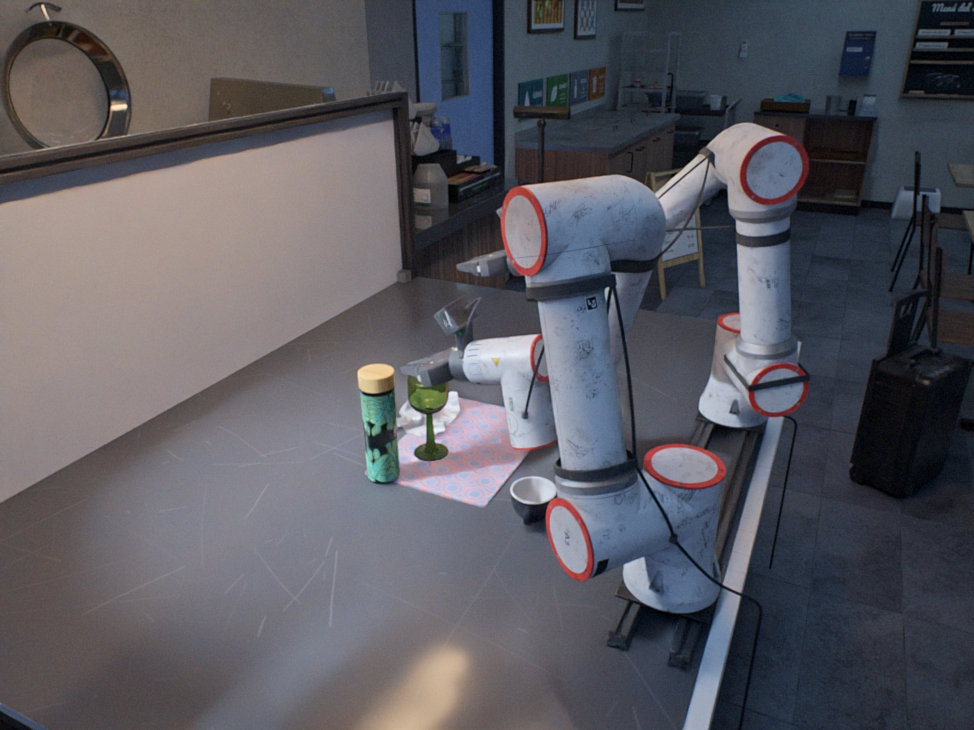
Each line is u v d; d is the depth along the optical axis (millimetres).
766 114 6625
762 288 1360
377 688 1033
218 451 1602
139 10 2253
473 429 1670
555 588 1210
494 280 3676
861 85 6645
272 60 2788
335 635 1123
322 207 2174
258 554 1294
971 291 3574
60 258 1465
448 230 2966
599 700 1012
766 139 1231
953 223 4721
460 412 1743
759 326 1395
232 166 1831
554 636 1117
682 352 2049
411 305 2401
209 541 1327
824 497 2824
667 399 1800
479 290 2526
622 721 982
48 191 1420
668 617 1150
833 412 3420
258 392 1853
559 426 1016
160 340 1722
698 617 1100
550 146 4797
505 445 1607
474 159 3504
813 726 1917
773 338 1398
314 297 2211
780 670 2081
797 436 3229
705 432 1597
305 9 2901
